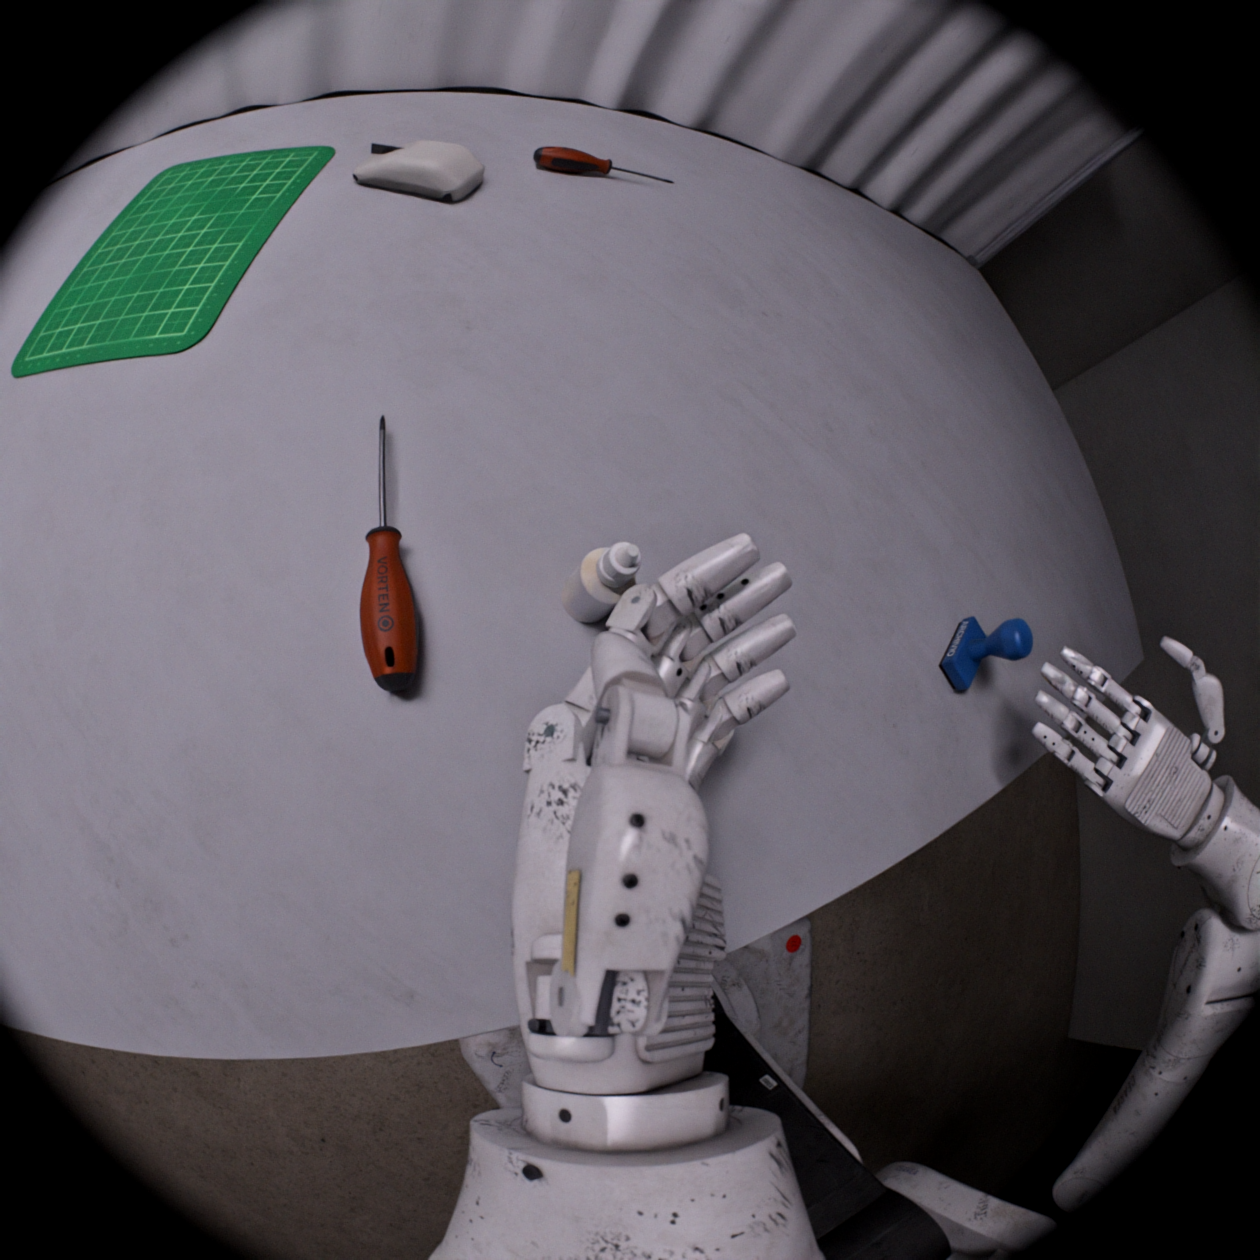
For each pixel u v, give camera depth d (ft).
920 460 1.362
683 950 0.398
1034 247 2.504
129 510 0.628
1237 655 3.073
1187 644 3.816
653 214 1.248
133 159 0.656
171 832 0.566
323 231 0.870
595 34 1.043
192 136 0.760
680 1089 0.293
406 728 0.746
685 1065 0.341
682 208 1.309
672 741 0.306
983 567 1.366
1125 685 4.787
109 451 0.620
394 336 0.877
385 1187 1.985
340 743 0.705
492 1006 0.681
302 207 0.863
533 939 0.337
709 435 1.074
